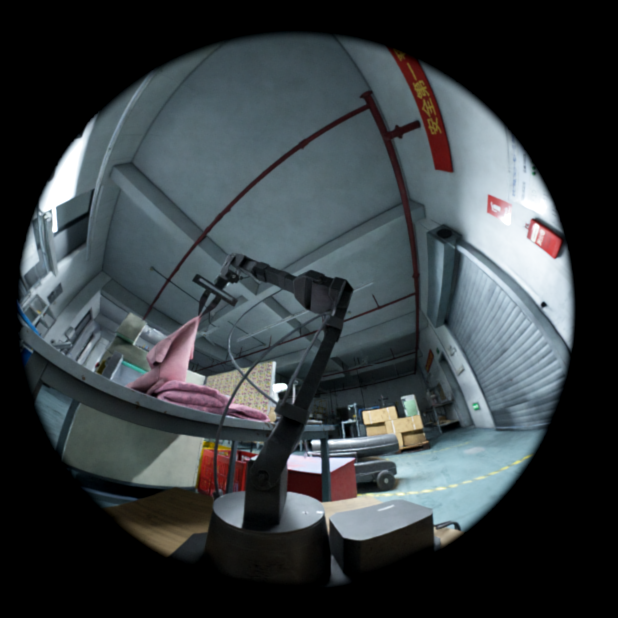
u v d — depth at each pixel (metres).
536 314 0.607
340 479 0.529
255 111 1.348
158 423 0.158
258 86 1.087
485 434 1.320
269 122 1.473
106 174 1.238
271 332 5.240
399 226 2.163
